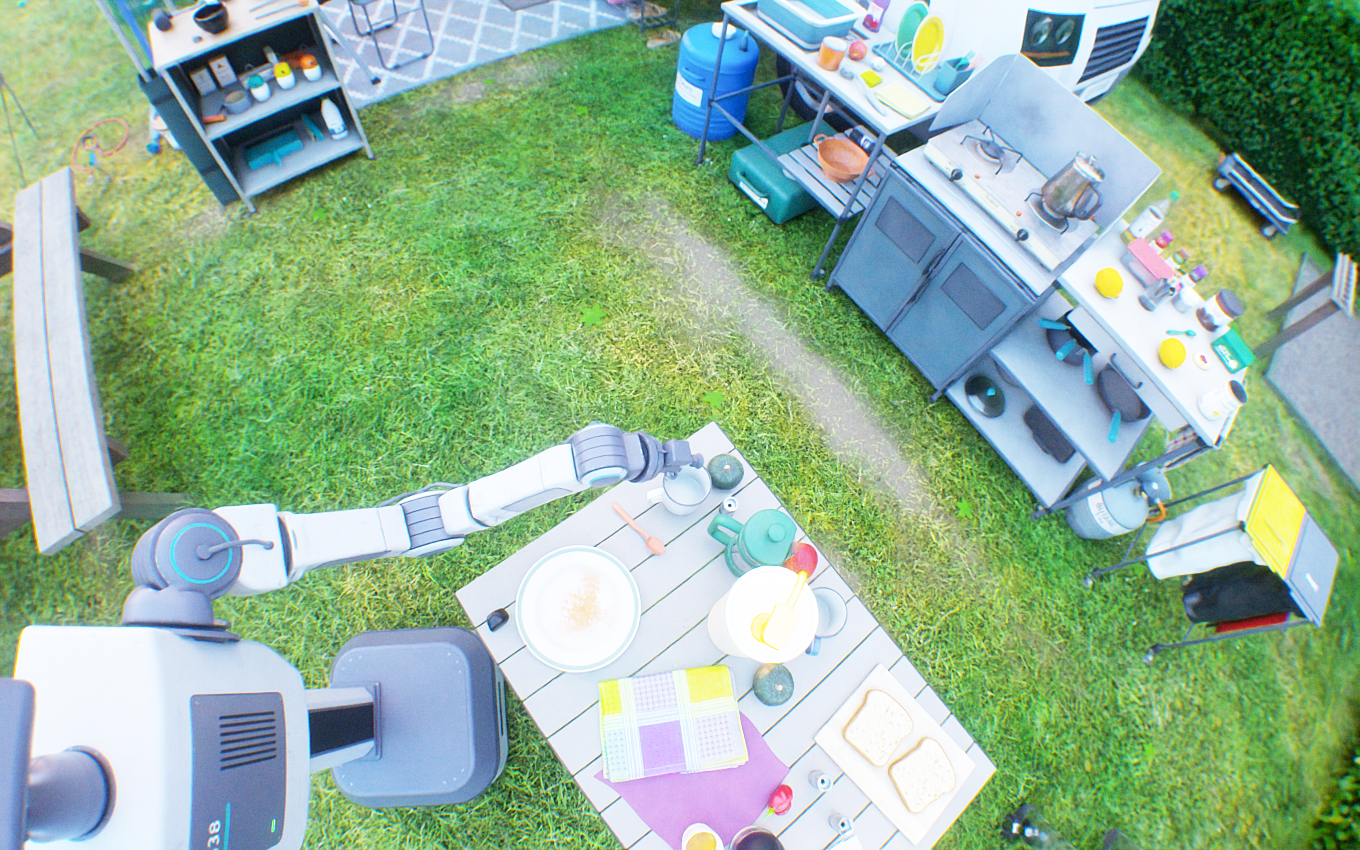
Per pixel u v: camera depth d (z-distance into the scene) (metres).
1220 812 1.484
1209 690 1.683
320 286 1.909
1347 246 3.200
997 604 1.754
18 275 1.267
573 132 2.473
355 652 1.190
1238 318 2.755
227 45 1.725
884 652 0.970
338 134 2.110
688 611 0.957
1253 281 2.998
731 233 2.325
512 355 1.906
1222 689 1.707
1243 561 1.509
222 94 1.766
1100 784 1.490
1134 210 3.036
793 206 2.279
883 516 1.846
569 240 2.179
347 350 1.817
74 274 1.308
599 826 1.310
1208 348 1.376
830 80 1.658
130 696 0.346
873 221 1.840
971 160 1.588
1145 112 3.787
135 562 0.440
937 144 1.594
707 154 2.541
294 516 0.577
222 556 0.476
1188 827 1.454
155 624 0.408
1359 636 1.805
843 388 2.054
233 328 1.766
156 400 1.584
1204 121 4.030
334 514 0.625
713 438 1.116
